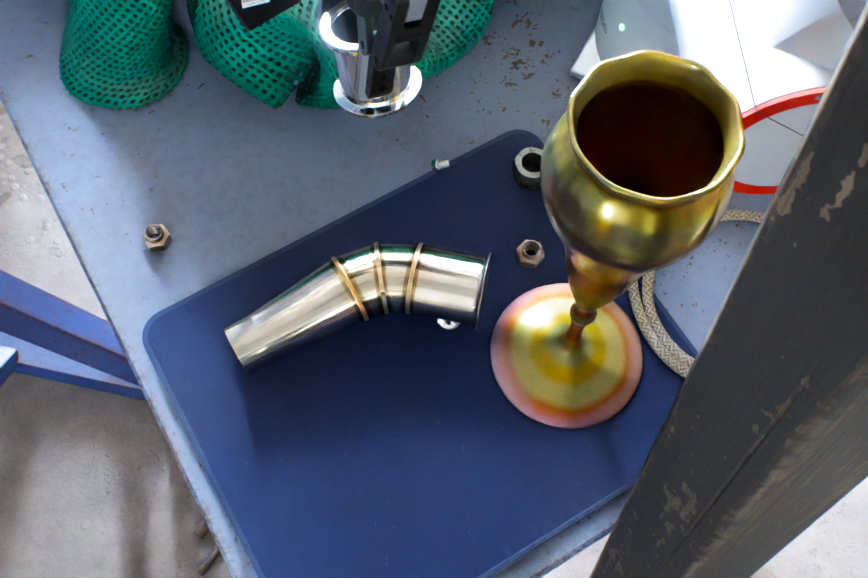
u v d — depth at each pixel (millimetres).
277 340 668
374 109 575
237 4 424
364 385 692
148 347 704
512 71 808
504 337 700
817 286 291
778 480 389
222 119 789
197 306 717
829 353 303
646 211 426
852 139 246
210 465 669
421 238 740
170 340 706
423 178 762
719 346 369
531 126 786
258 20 437
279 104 750
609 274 494
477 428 679
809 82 541
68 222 750
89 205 756
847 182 256
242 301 719
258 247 742
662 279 731
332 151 777
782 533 708
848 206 261
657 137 502
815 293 294
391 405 686
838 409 321
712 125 465
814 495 571
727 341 361
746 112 555
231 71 729
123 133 783
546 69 809
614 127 503
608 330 697
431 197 755
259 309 677
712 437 416
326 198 759
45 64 811
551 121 788
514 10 834
